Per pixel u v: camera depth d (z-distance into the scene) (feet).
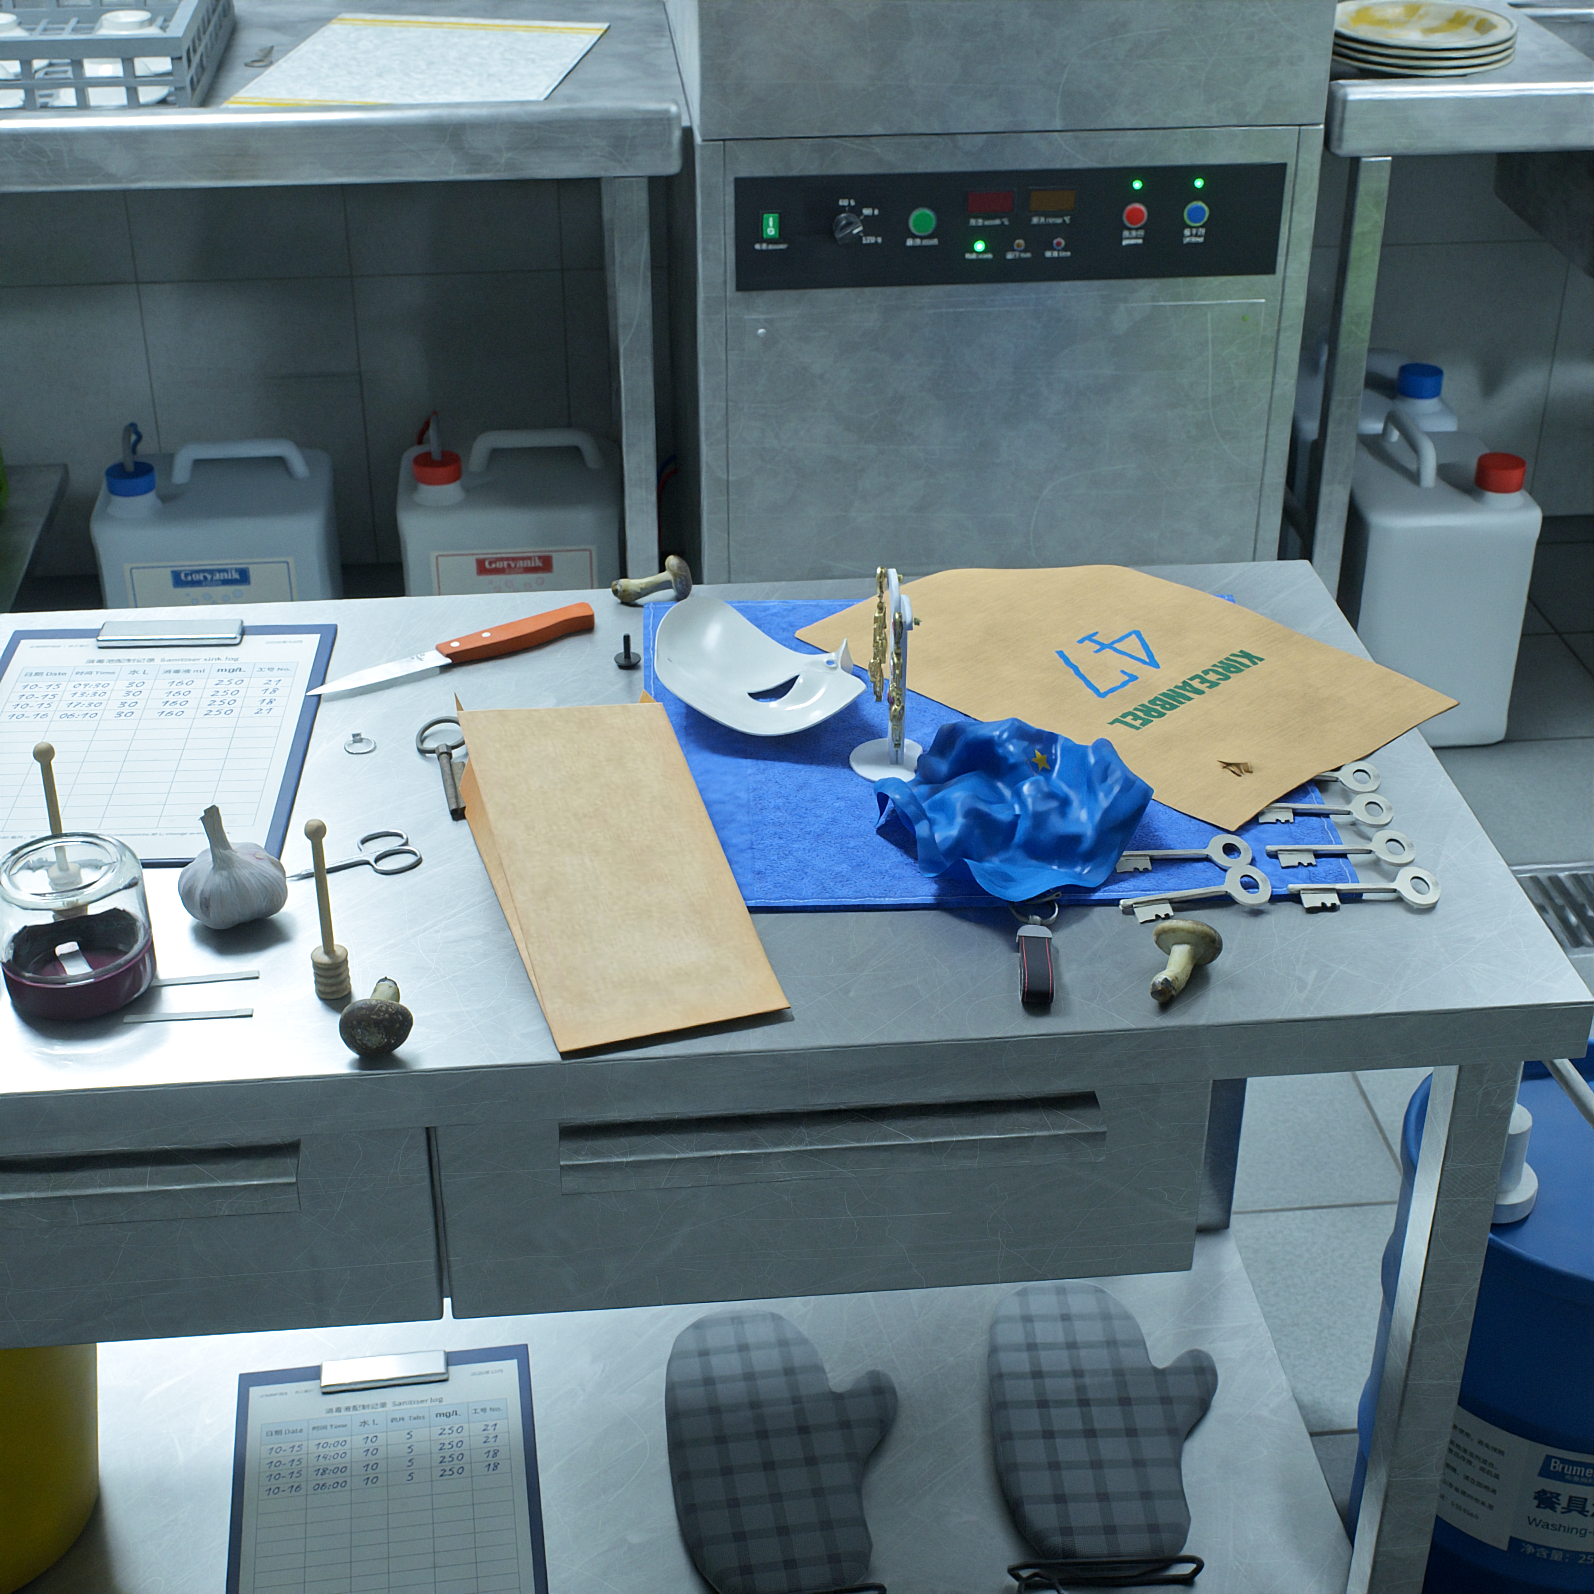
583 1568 5.857
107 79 8.752
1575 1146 6.154
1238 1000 4.486
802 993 4.502
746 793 5.097
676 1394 6.248
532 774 4.814
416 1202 4.487
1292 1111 8.436
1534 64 9.689
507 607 5.876
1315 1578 5.835
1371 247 9.281
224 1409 6.305
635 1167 4.354
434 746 5.293
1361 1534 5.429
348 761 5.236
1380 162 9.115
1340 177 11.699
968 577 6.001
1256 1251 7.816
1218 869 4.846
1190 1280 6.733
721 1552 5.800
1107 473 9.544
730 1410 6.196
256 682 5.512
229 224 11.286
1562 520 12.688
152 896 4.779
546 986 4.444
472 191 11.320
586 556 10.241
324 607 5.874
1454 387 12.313
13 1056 4.332
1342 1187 8.088
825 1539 5.834
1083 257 9.085
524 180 11.318
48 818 4.638
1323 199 11.746
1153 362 9.329
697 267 9.068
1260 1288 7.667
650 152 8.790
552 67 9.570
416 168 8.736
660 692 5.478
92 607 11.782
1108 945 4.639
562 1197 4.515
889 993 4.503
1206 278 9.185
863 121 8.743
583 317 11.678
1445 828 5.008
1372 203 9.193
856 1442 6.106
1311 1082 8.577
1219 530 9.718
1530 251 11.985
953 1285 4.720
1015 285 9.124
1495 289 12.067
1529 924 4.704
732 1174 4.384
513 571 10.241
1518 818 10.118
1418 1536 5.322
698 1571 5.850
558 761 4.854
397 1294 4.593
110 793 5.089
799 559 9.600
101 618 5.821
